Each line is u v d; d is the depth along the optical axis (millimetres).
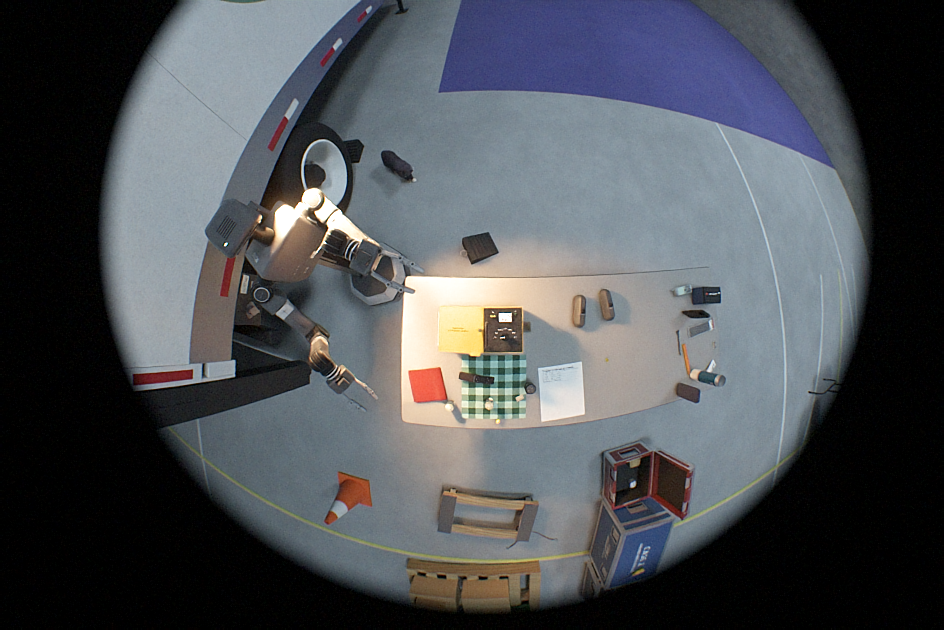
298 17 953
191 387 455
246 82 763
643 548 612
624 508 942
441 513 1035
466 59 2846
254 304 934
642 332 967
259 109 901
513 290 1066
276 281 691
